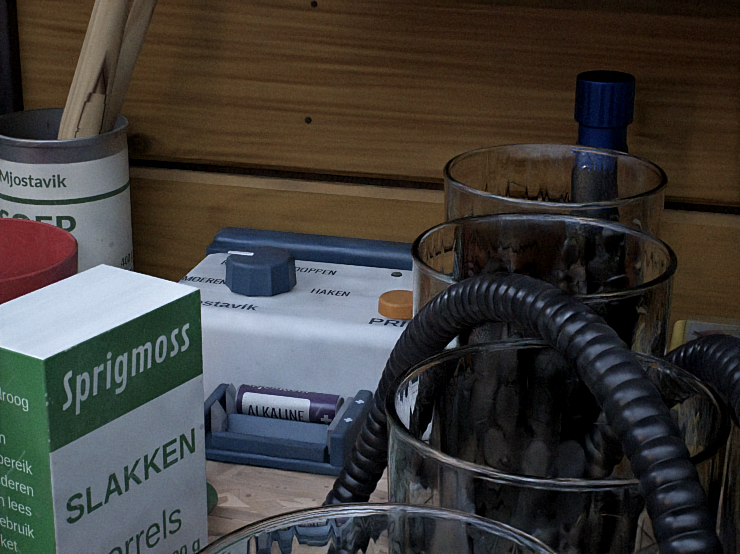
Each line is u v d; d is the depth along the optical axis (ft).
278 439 2.175
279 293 2.387
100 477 1.573
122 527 1.620
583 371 1.141
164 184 2.812
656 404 1.088
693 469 1.059
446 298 1.389
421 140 2.657
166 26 2.706
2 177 2.565
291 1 2.632
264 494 2.107
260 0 2.646
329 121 2.688
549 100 2.575
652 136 2.551
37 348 1.488
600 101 2.326
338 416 2.198
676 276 2.622
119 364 1.563
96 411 1.546
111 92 2.555
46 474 1.509
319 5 2.622
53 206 2.551
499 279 1.294
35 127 2.729
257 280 2.369
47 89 2.807
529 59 2.560
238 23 2.670
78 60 2.524
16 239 2.381
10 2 2.743
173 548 1.707
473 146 2.636
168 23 2.703
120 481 1.602
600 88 2.319
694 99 2.513
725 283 2.604
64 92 2.800
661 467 1.055
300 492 2.113
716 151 2.532
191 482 1.712
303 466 2.160
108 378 1.552
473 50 2.580
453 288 1.378
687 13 2.470
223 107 2.730
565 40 2.534
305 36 2.647
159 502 1.668
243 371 2.326
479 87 2.599
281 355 2.300
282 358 2.302
